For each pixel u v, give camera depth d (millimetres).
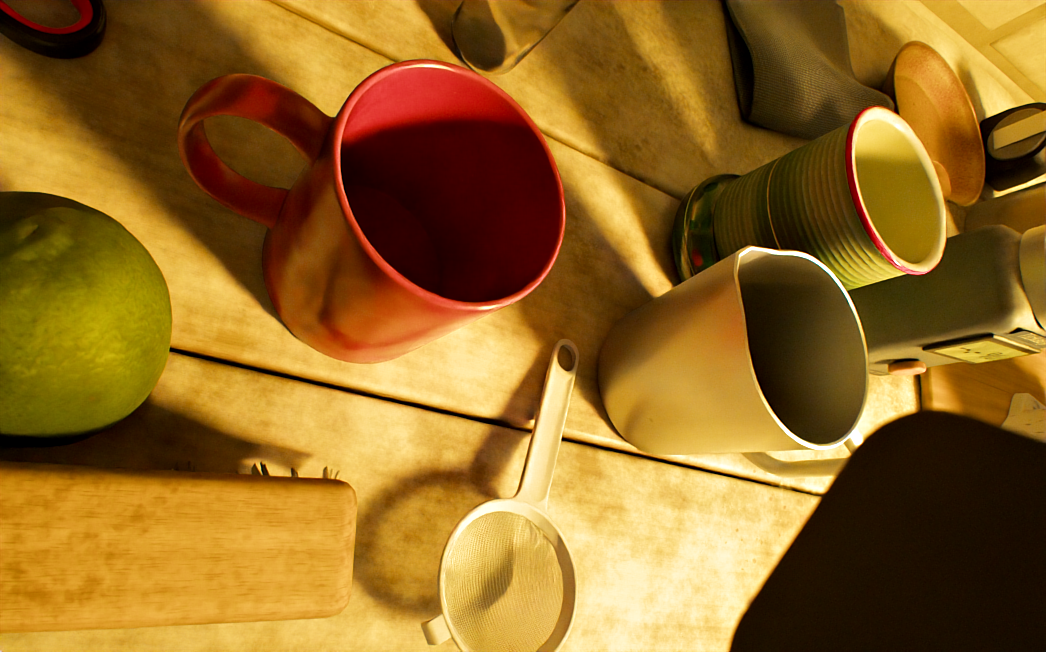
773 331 344
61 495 168
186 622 181
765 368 352
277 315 268
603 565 331
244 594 187
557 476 326
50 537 166
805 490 431
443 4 339
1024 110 630
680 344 295
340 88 300
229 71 274
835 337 319
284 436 261
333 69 300
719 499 382
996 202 600
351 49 306
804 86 461
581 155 371
